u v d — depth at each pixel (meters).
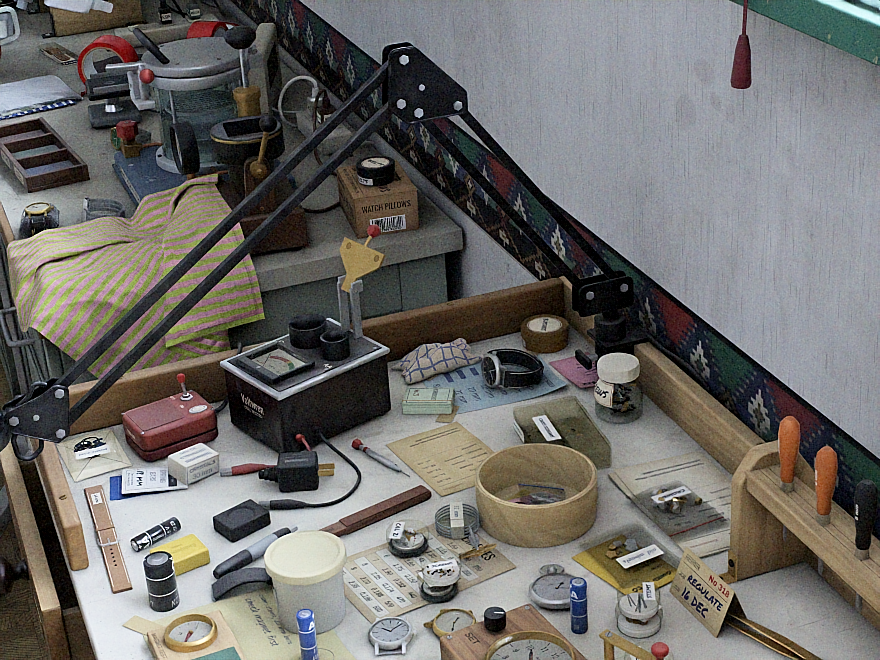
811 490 1.323
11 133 2.690
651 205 1.663
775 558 1.407
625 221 1.732
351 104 1.492
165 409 1.670
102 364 2.107
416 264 2.246
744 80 1.265
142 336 2.116
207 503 1.570
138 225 2.301
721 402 1.609
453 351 1.785
